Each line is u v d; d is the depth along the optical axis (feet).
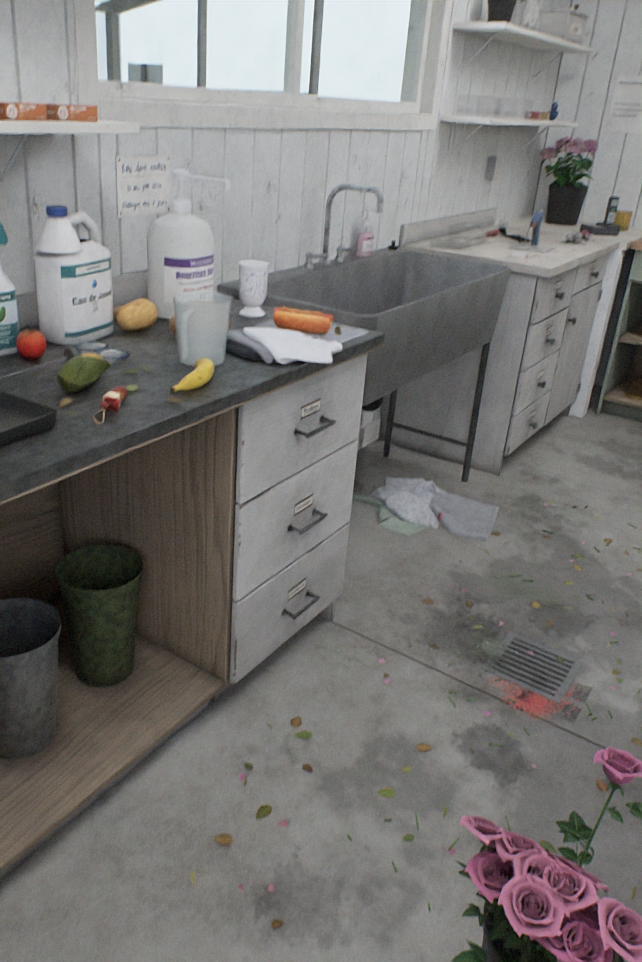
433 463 11.314
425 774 6.009
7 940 4.671
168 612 6.474
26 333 5.315
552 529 9.691
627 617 8.056
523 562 8.939
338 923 4.878
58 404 4.621
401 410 11.640
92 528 6.732
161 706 6.029
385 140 9.702
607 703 6.851
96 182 6.273
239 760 6.038
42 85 5.629
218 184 7.452
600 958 3.000
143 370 5.271
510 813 5.716
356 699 6.728
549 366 11.289
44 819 5.042
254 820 5.543
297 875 5.166
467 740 6.358
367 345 6.275
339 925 4.867
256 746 6.178
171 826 5.461
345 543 7.287
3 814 5.060
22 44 5.412
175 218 6.196
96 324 5.792
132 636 6.150
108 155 6.292
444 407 11.202
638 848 5.499
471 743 6.330
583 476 11.179
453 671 7.133
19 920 4.787
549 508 10.207
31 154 5.719
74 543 6.969
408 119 9.960
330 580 7.254
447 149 11.154
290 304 7.387
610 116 13.517
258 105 7.843
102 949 4.652
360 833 5.491
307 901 5.002
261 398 5.432
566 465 11.501
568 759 6.228
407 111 10.249
